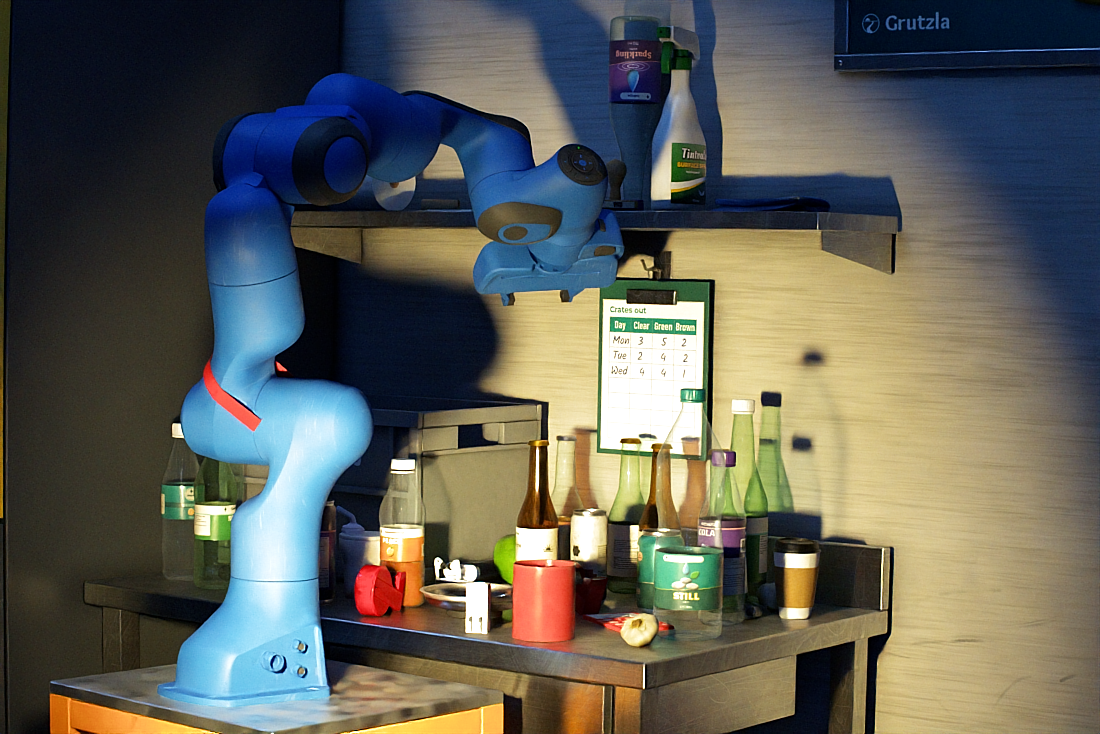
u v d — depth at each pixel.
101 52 3.550
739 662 3.093
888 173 3.395
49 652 3.523
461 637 3.099
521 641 3.071
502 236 3.181
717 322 3.578
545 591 3.063
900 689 3.409
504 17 3.800
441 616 3.272
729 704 3.201
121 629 3.519
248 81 3.806
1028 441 3.277
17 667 3.474
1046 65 3.225
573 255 3.272
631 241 3.666
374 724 2.815
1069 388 3.237
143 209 3.638
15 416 3.453
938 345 3.356
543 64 3.756
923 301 3.369
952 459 3.349
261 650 2.880
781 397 3.515
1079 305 3.224
